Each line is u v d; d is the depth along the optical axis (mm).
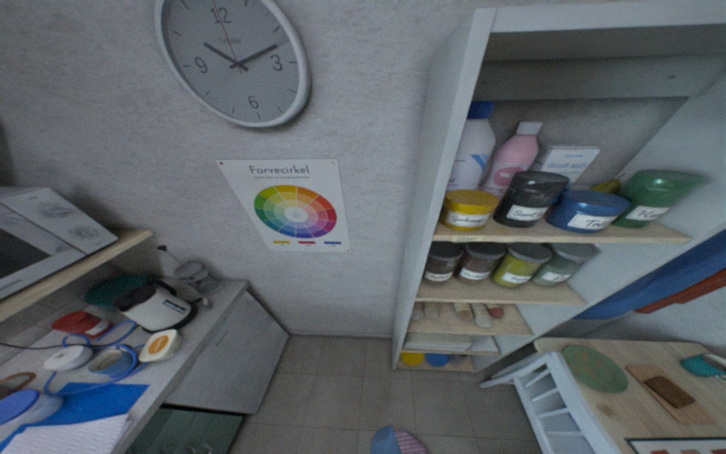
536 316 832
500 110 469
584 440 837
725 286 787
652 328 1073
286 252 895
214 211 738
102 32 404
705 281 777
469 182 516
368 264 932
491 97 429
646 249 490
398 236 789
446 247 614
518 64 389
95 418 614
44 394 618
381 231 773
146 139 557
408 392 1326
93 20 392
